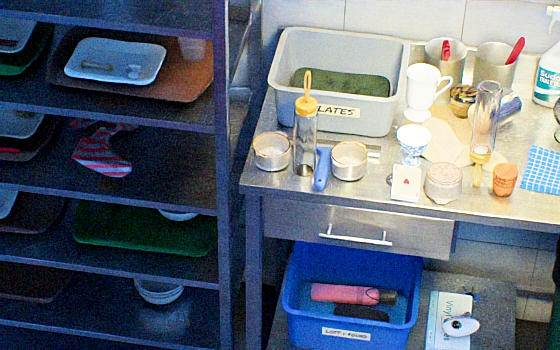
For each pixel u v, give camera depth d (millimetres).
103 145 3066
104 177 2989
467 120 2917
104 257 3141
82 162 3028
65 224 3236
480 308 3386
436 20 2983
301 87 2979
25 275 3429
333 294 3358
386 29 3026
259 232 2840
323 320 3161
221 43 2573
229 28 3041
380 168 2782
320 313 3147
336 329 3177
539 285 3508
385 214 2721
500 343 3287
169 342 3261
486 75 2909
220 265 3019
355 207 2718
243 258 3513
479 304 3398
